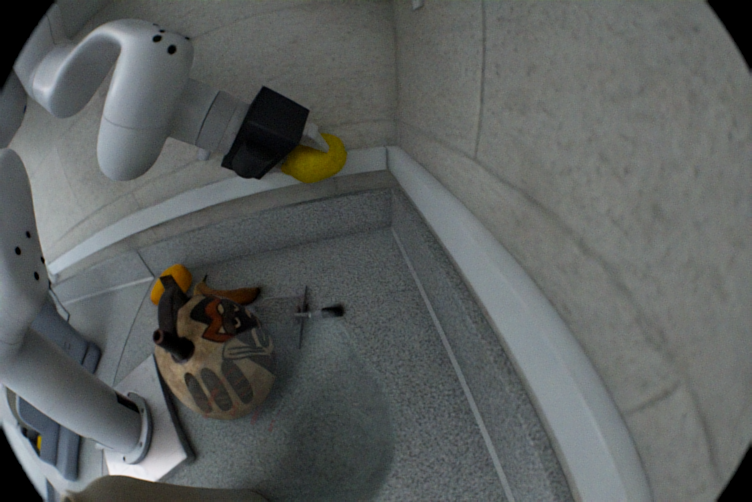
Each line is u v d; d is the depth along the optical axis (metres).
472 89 0.164
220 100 0.183
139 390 0.204
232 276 0.421
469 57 0.149
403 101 0.327
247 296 0.355
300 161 0.293
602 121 0.069
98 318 0.311
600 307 0.094
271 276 0.418
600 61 0.052
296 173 0.306
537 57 0.089
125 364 0.245
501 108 0.140
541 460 0.115
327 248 0.471
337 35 0.262
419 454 0.199
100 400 0.108
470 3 0.111
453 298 0.263
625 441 0.054
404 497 0.162
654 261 0.058
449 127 0.222
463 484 0.166
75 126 0.141
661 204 0.050
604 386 0.084
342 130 0.375
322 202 0.438
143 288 0.397
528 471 0.125
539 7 0.064
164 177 0.319
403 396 0.254
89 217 0.272
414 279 0.398
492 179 0.179
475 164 0.197
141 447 0.133
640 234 0.065
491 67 0.131
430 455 0.197
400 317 0.343
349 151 0.392
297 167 0.298
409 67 0.267
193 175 0.341
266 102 0.201
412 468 0.187
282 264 0.442
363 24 0.256
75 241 0.275
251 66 0.259
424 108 0.265
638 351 0.065
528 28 0.081
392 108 0.367
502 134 0.150
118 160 0.103
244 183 0.364
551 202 0.122
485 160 0.181
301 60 0.277
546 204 0.127
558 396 0.101
